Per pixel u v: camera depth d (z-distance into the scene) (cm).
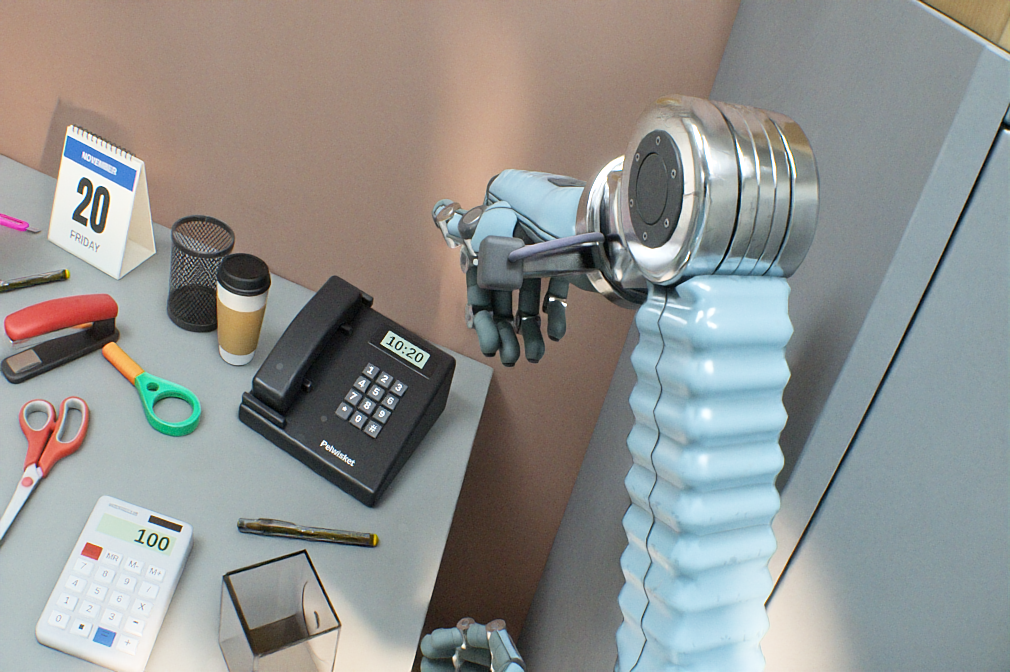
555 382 112.3
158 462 78.4
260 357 96.5
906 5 39.1
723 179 29.7
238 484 80.2
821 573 41.5
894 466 38.2
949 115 31.7
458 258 106.8
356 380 91.7
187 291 93.0
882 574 41.0
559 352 110.3
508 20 93.2
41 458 71.6
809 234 32.1
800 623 43.1
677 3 89.6
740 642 33.3
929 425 37.0
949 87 32.2
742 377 31.6
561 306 54.2
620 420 94.0
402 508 86.0
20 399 77.2
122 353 86.0
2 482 69.0
